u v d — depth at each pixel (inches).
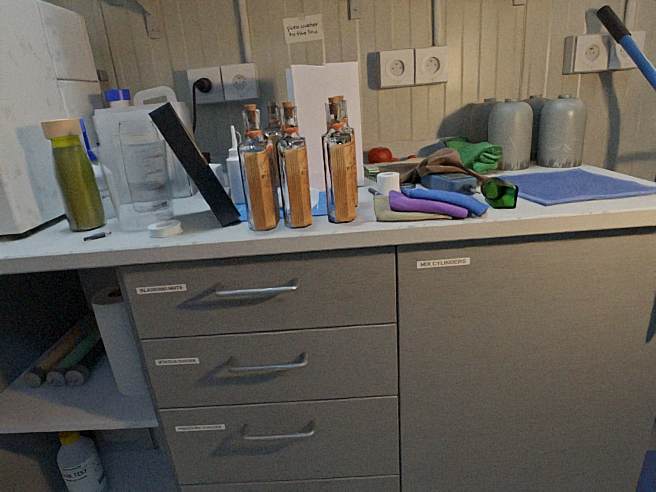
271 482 32.83
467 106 44.27
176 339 28.36
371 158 42.47
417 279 26.62
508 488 32.81
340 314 27.54
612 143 45.38
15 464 38.54
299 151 23.66
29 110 29.64
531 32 41.74
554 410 30.11
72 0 41.14
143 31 42.09
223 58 42.91
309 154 33.46
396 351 28.51
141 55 42.87
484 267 26.29
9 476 37.70
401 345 28.31
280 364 27.42
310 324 27.82
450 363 28.78
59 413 34.36
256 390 29.72
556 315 27.42
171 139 24.44
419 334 28.01
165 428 31.03
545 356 28.52
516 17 41.29
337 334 28.07
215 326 27.96
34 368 38.04
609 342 28.10
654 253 25.85
